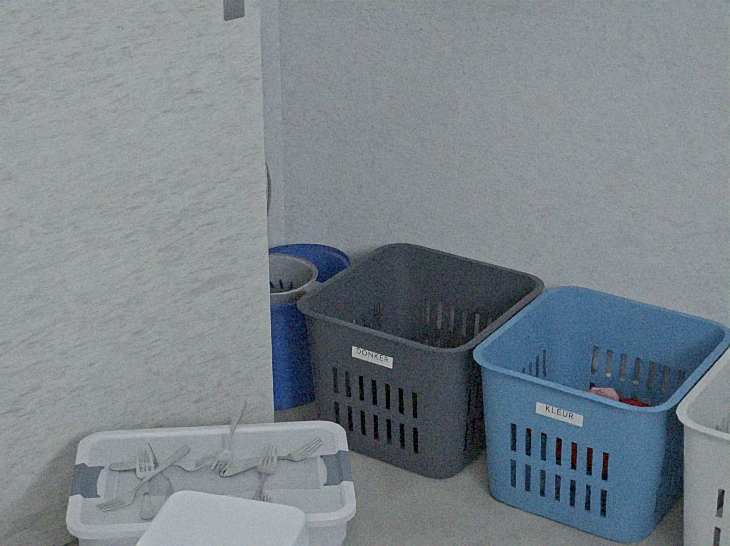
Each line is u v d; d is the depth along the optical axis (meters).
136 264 2.502
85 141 2.351
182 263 2.571
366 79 3.006
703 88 2.605
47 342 2.427
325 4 2.994
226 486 2.355
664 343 2.798
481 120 2.888
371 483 2.784
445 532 2.638
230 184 2.588
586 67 2.718
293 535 1.617
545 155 2.836
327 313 2.903
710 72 2.587
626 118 2.711
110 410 2.566
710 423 2.574
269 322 2.764
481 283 2.988
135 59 2.366
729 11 2.527
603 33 2.674
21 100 2.247
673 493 2.680
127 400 2.586
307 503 2.300
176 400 2.665
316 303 2.863
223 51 2.483
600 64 2.700
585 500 2.677
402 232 3.099
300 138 3.160
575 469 2.696
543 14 2.727
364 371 2.768
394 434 2.796
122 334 2.530
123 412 2.588
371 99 3.017
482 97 2.867
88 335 2.481
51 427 2.489
